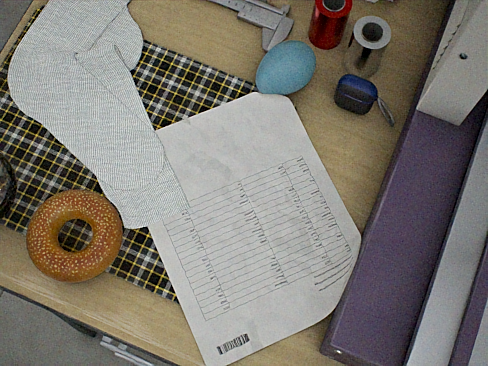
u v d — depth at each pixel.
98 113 0.807
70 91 0.815
